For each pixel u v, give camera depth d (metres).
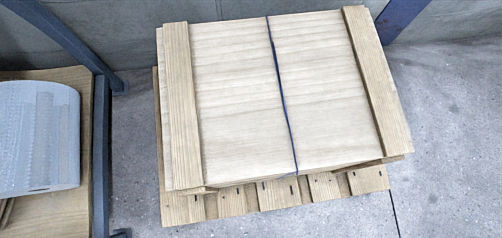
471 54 1.249
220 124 0.574
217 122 0.575
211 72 0.608
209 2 0.803
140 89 1.113
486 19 1.126
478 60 1.240
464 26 1.147
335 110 0.596
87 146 0.838
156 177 1.014
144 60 1.072
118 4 0.748
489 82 1.208
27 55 0.915
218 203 0.862
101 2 0.728
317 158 0.563
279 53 0.631
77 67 0.914
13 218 0.769
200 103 0.586
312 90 0.608
